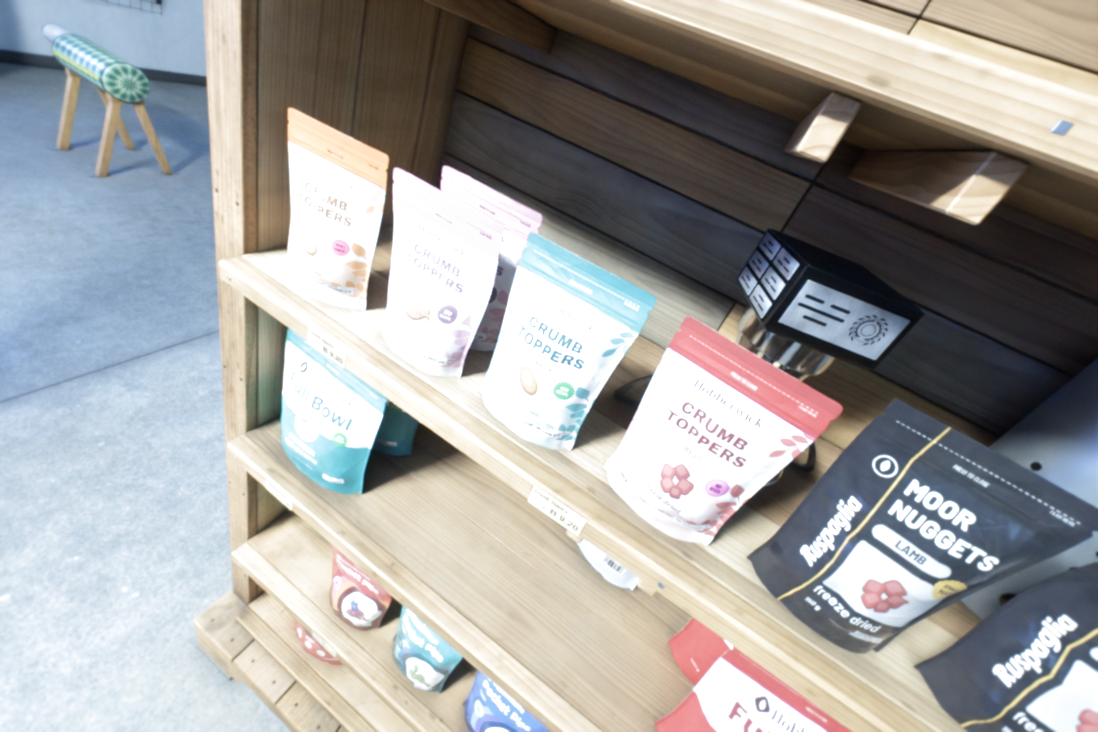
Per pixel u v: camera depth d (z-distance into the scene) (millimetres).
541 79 698
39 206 2144
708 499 400
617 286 401
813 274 414
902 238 564
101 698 935
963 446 324
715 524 428
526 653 615
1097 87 454
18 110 2830
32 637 973
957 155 274
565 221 760
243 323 632
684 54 372
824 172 578
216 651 1002
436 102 745
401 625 778
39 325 1612
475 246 436
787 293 426
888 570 355
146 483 1303
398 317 491
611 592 731
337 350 501
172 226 2378
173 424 1479
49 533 1131
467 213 419
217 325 1907
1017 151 217
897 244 569
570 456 479
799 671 369
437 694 800
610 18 342
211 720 962
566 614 677
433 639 740
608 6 288
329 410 651
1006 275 532
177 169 2907
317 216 506
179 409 1530
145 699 955
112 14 3703
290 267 555
